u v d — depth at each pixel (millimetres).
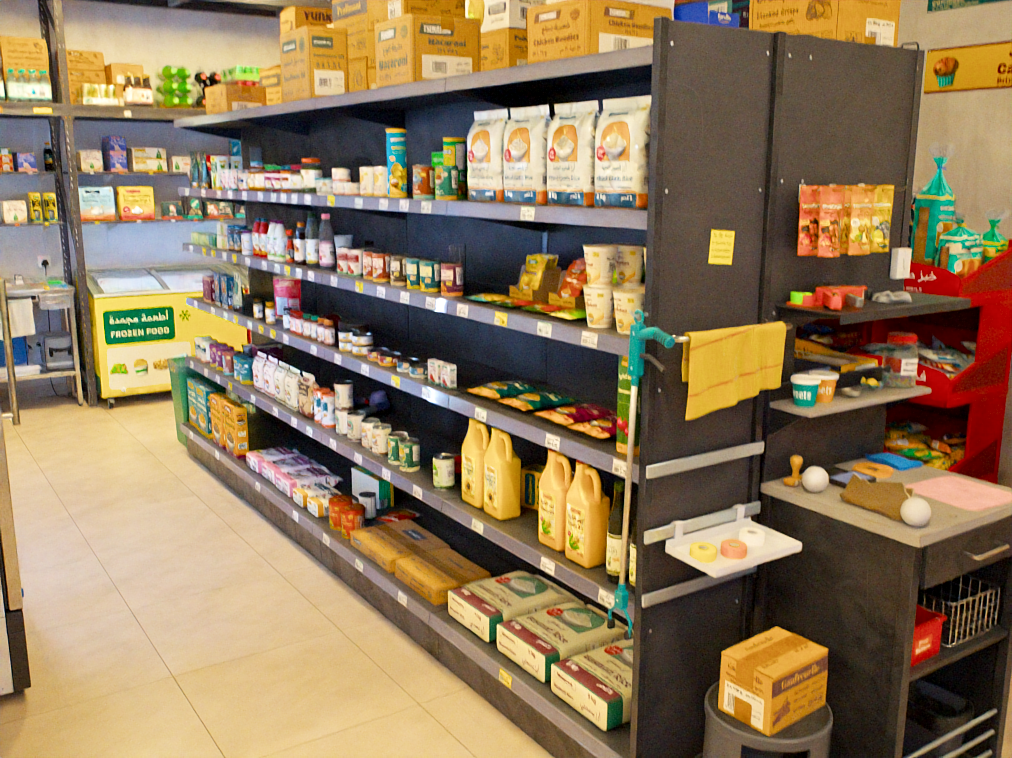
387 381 3471
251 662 3278
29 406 6842
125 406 6849
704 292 2234
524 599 3110
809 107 2321
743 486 2432
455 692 3092
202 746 2798
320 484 4344
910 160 2577
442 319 3855
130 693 3082
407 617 3444
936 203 3502
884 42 2544
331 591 3835
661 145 2065
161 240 7445
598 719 2546
